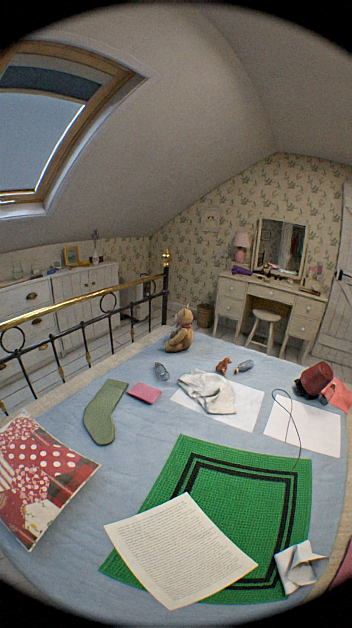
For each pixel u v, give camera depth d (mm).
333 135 749
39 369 1506
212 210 2165
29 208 1051
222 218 2147
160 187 1623
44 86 295
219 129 1018
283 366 822
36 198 1066
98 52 193
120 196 1489
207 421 563
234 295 1897
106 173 1117
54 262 1598
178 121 850
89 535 205
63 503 243
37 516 179
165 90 561
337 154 1003
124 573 125
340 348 1690
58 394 612
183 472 398
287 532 196
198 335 1062
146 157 1127
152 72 405
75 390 646
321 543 121
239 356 904
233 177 1886
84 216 1503
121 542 204
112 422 523
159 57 314
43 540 146
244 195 1907
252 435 504
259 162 1654
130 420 550
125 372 761
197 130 985
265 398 649
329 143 897
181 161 1327
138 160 1127
